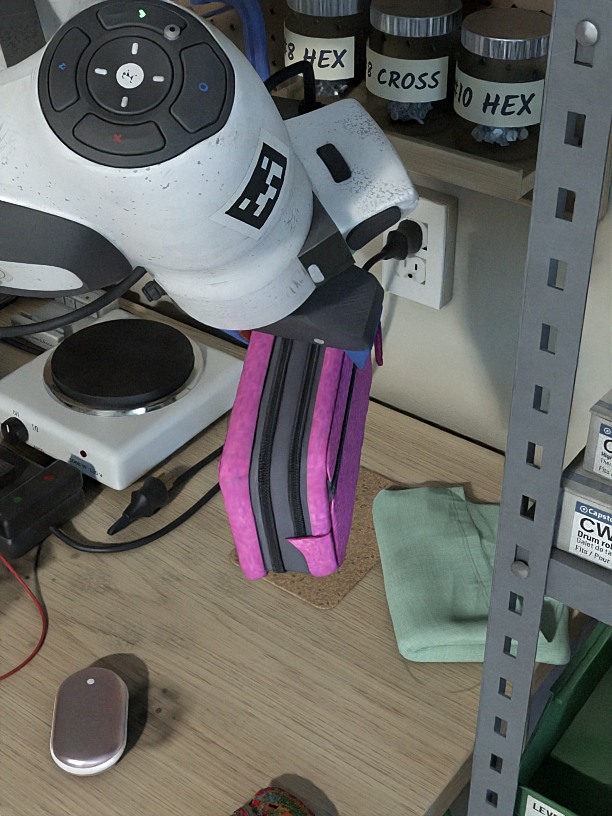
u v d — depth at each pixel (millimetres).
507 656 766
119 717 978
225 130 452
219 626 1086
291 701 1017
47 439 1240
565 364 627
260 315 585
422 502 1185
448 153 986
